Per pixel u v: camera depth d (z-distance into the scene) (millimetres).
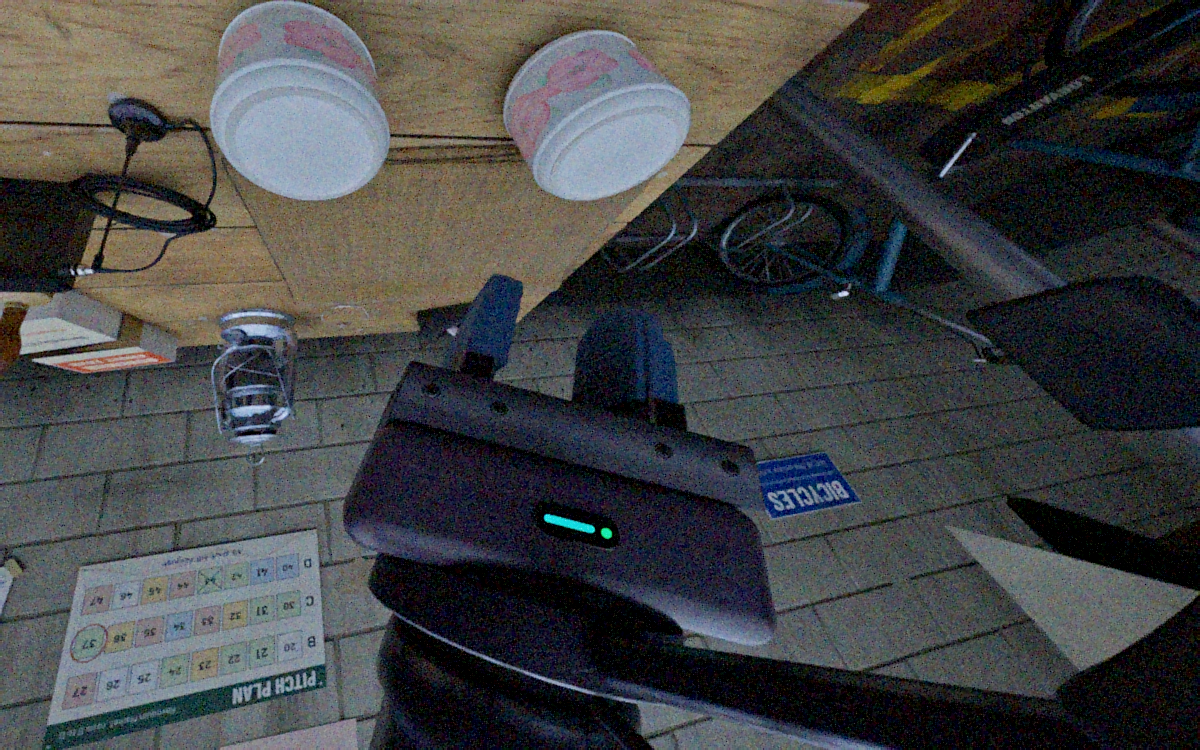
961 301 2033
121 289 467
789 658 1074
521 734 62
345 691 921
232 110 169
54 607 934
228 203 348
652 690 54
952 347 1835
